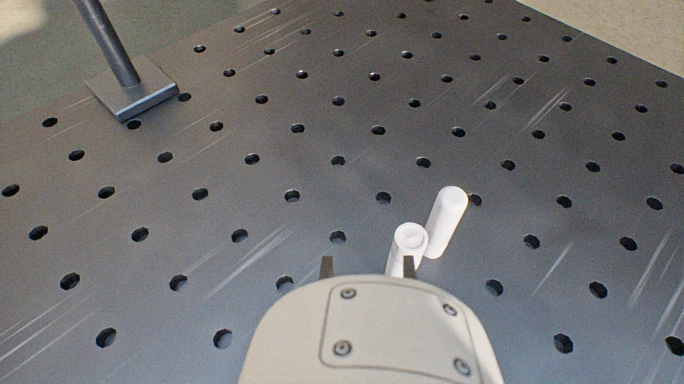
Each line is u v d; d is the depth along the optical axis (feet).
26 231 0.950
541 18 1.521
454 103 1.242
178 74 1.283
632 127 1.203
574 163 1.116
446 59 1.365
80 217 0.975
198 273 0.901
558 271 0.929
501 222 1.000
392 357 0.304
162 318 0.842
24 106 2.831
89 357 0.796
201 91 1.241
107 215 0.980
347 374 0.292
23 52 2.631
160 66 1.302
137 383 0.771
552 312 0.873
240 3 3.481
